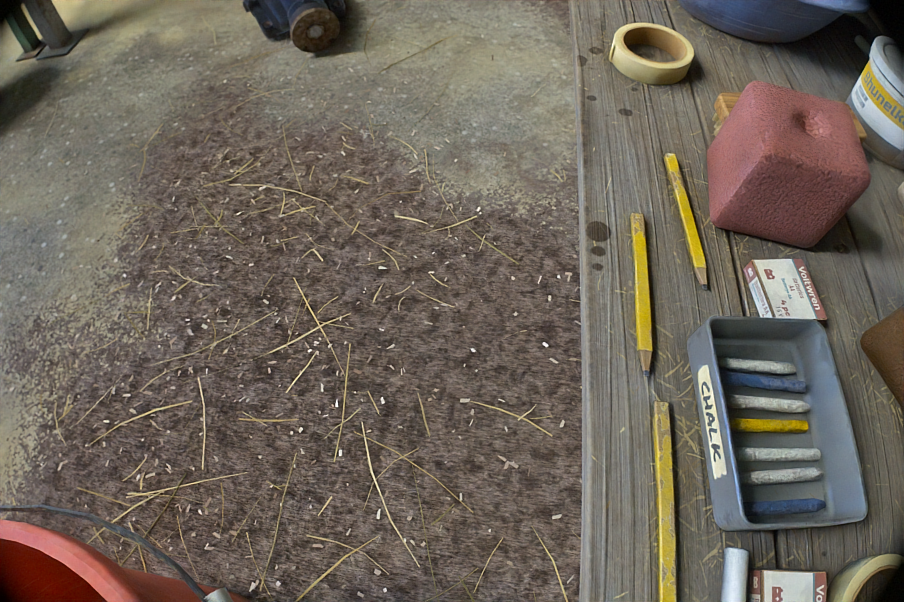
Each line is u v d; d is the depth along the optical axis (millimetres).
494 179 717
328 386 566
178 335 608
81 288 653
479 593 454
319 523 492
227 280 646
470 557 471
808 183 335
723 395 301
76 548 230
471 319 601
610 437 331
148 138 804
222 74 883
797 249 401
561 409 542
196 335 606
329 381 569
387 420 543
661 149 464
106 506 503
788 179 338
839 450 292
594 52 545
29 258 687
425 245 660
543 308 606
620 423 335
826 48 559
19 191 765
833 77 526
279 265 654
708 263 397
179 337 606
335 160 747
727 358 341
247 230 686
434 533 484
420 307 613
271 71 877
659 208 427
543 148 745
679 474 316
